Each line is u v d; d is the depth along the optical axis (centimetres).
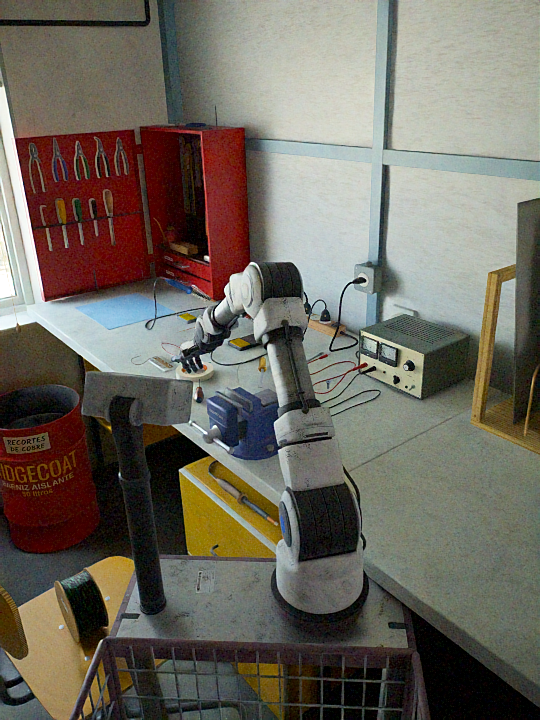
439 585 108.4
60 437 236.1
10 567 243.7
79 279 263.7
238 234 248.3
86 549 252.0
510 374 174.4
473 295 176.9
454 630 101.1
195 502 186.5
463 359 174.9
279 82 216.1
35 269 260.2
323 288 227.9
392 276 199.4
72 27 236.3
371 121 188.7
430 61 167.1
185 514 195.4
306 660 102.3
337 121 199.7
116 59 250.1
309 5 195.5
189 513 192.6
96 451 291.4
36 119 238.5
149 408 93.8
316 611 103.4
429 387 168.5
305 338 213.4
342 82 193.5
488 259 169.8
